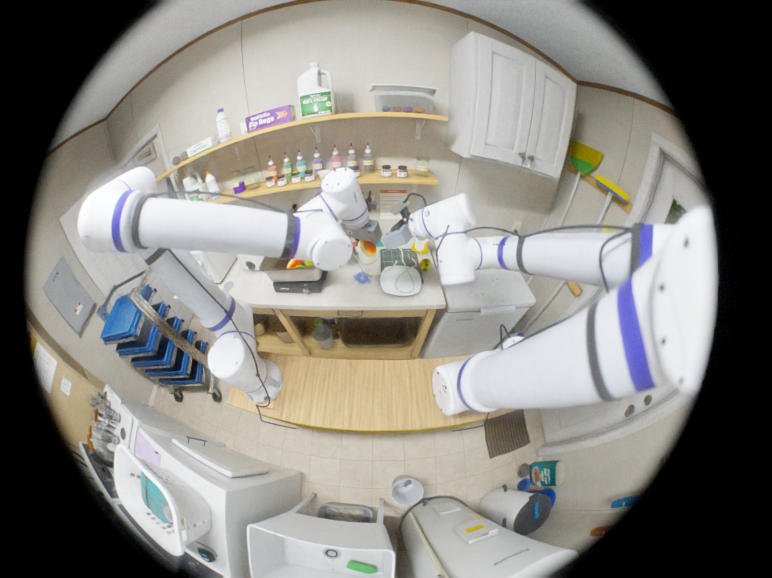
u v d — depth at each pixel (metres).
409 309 0.936
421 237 0.606
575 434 0.580
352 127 0.850
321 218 0.464
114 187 0.134
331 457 1.039
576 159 0.639
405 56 0.552
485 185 1.037
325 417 0.610
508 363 0.268
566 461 0.485
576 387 0.120
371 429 0.579
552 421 0.869
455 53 0.462
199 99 0.562
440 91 0.678
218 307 0.531
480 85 0.450
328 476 0.927
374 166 1.010
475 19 0.291
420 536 0.341
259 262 1.065
